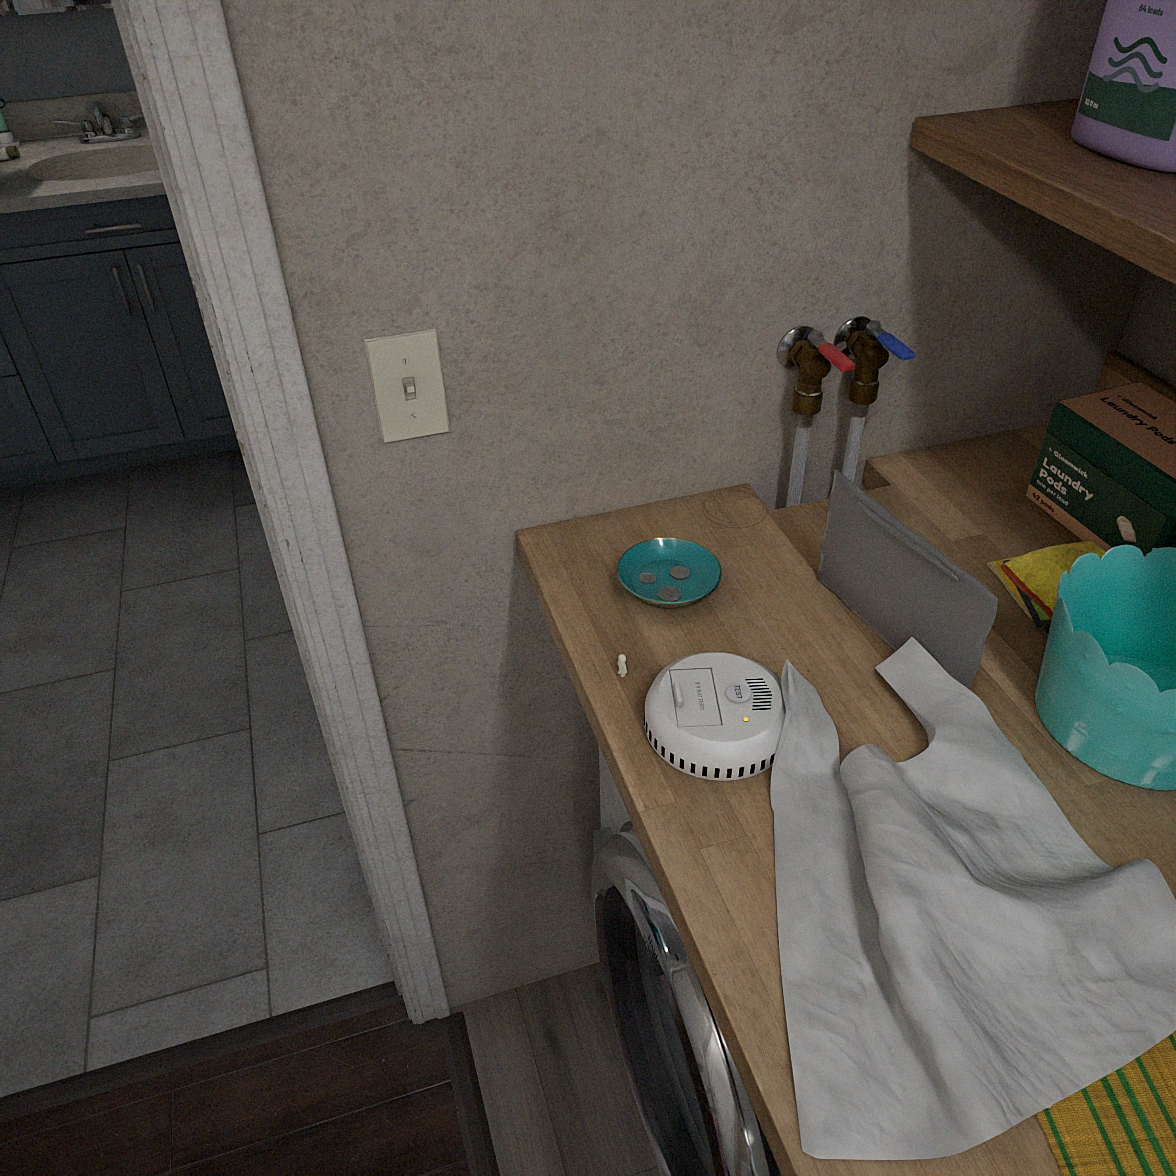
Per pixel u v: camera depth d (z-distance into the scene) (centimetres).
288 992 176.2
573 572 107.0
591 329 100.5
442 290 93.3
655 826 81.4
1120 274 117.4
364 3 77.1
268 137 80.8
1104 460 103.4
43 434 286.5
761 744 83.4
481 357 98.7
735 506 115.8
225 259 84.6
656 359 105.1
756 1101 66.6
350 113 81.6
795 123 93.8
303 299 89.8
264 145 81.1
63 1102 162.3
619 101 87.6
